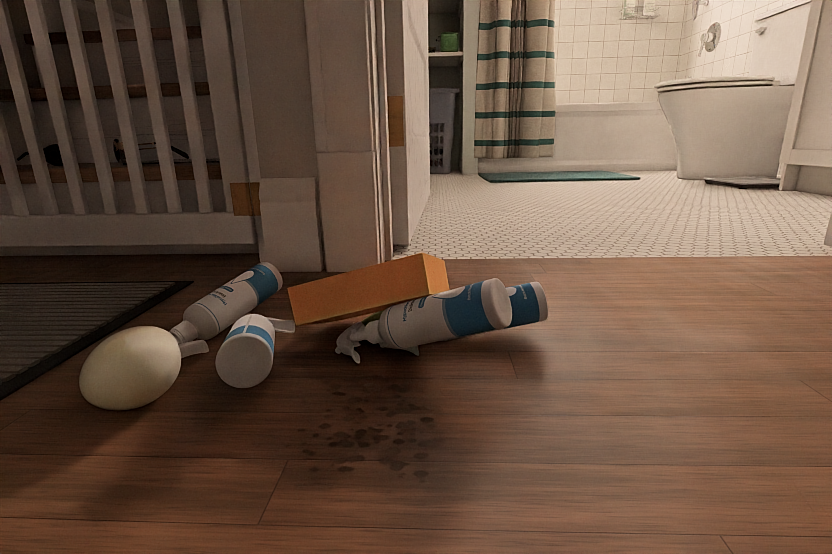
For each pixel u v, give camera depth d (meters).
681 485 0.287
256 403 0.389
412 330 0.420
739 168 2.084
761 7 2.400
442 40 2.583
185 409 0.383
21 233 0.857
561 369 0.434
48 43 0.764
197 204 0.896
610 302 0.604
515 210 1.377
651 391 0.393
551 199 1.598
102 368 0.357
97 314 0.585
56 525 0.267
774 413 0.357
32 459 0.325
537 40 2.500
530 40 2.523
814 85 1.515
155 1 1.900
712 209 1.314
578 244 0.929
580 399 0.384
